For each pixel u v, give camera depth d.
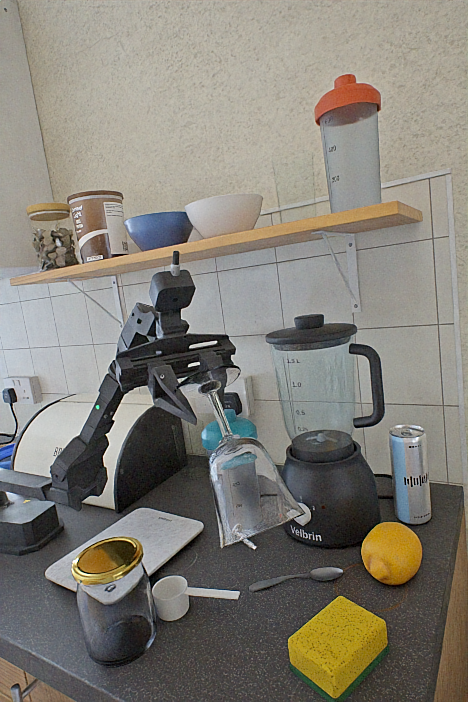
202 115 0.957
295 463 0.708
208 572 0.673
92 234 0.957
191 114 0.970
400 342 0.836
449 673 0.583
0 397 1.585
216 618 0.578
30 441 1.070
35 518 0.804
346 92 0.637
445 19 0.704
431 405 0.830
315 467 0.686
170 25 0.954
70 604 0.642
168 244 0.888
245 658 0.511
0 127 1.118
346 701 0.444
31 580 0.711
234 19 0.880
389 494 0.830
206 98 0.944
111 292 1.200
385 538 0.586
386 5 0.742
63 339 1.343
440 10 0.705
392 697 0.442
